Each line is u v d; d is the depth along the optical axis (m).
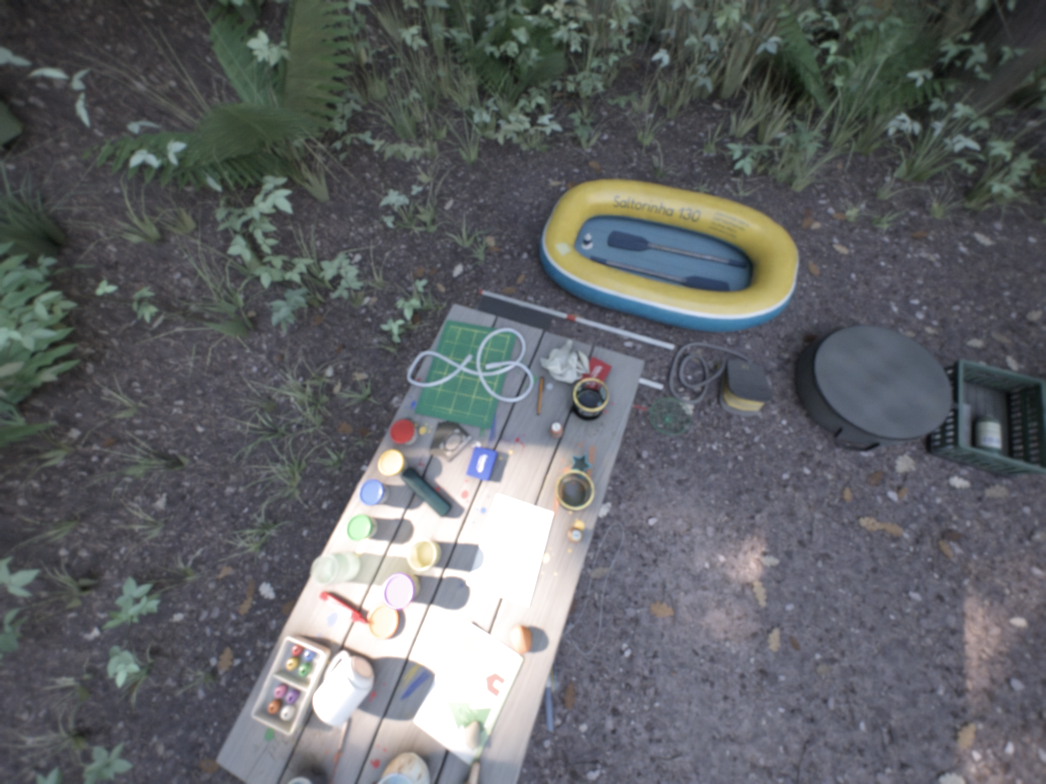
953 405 1.497
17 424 1.303
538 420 0.989
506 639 0.816
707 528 1.531
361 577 0.884
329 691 0.739
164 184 1.508
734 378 1.664
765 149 2.099
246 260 1.688
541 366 1.045
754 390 1.610
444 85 2.302
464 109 2.390
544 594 0.841
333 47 1.619
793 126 2.304
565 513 0.900
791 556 1.473
